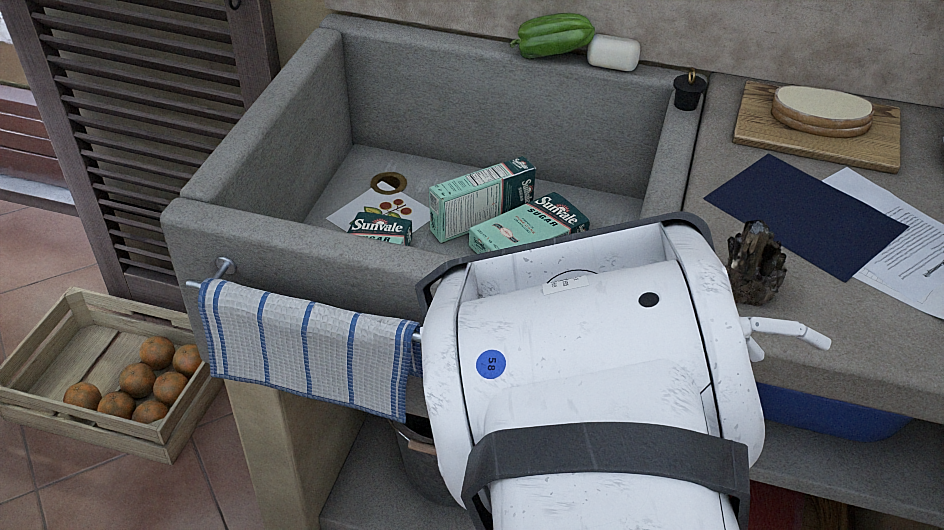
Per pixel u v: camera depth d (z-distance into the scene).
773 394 1.278
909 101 1.358
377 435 1.889
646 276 0.358
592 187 1.568
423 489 1.756
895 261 1.113
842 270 1.102
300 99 1.389
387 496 1.786
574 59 1.438
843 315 1.050
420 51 1.482
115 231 1.999
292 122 1.378
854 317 1.048
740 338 0.329
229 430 1.954
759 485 1.812
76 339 2.119
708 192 1.206
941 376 0.988
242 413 1.496
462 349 0.353
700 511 0.293
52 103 1.777
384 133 1.620
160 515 1.807
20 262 2.312
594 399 0.328
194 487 1.853
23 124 2.384
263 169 1.316
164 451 1.856
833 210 1.179
